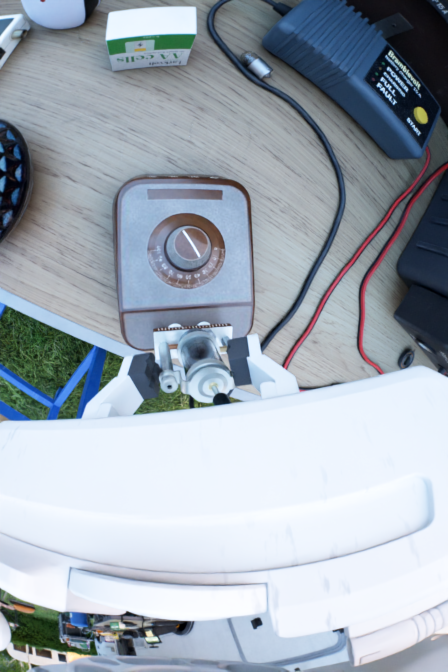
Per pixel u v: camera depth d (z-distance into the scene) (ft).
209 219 0.582
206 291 0.601
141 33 0.302
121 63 0.410
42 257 0.620
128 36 0.298
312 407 0.264
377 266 0.904
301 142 0.667
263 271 0.822
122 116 0.518
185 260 0.515
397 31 0.389
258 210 0.734
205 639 4.120
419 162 0.777
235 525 0.193
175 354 0.565
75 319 0.723
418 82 0.465
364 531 0.164
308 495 0.196
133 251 0.547
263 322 0.901
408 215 0.871
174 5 0.356
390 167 0.764
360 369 1.149
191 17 0.302
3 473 0.242
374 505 0.179
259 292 0.850
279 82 0.561
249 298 0.630
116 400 0.382
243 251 0.613
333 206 0.784
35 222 0.573
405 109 0.510
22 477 0.238
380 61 0.423
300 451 0.230
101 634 4.967
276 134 0.641
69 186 0.564
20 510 0.209
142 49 0.365
